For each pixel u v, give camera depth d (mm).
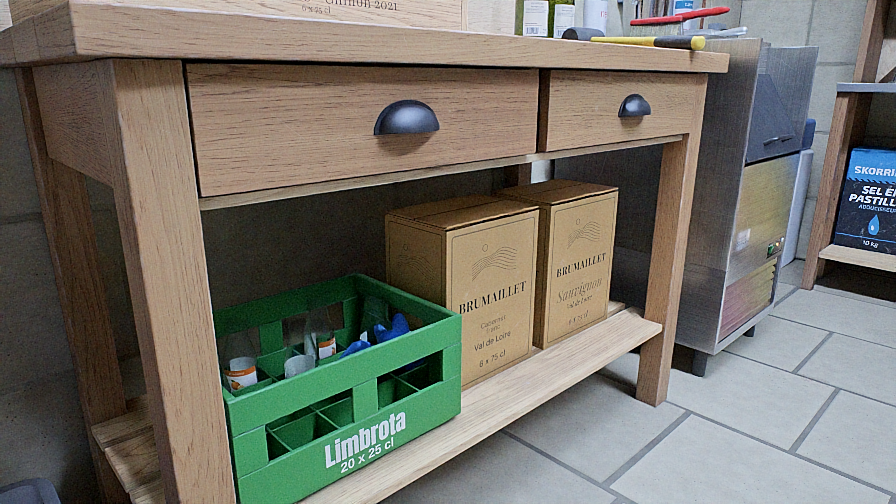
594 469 1224
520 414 1042
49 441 1024
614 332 1353
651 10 1718
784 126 1634
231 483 643
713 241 1479
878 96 2338
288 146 602
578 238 1263
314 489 807
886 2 2191
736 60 1354
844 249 2266
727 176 1422
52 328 990
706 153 1448
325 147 633
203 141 541
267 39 535
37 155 847
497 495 1147
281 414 742
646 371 1453
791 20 2511
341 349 1096
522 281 1153
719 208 1451
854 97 2188
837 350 1766
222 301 1196
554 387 1110
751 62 1331
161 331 553
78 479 1072
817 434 1345
